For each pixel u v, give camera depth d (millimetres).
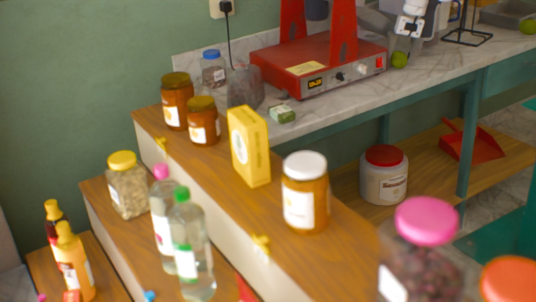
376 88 1798
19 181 1804
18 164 1780
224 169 1355
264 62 1831
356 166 2573
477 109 2107
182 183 1461
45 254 1678
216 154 1421
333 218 1157
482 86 2075
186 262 1152
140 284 1285
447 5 2191
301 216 1088
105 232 1541
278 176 1311
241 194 1257
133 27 1803
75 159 1879
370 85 1822
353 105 1702
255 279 1214
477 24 2274
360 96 1754
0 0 1562
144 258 1359
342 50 1743
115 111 1887
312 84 1724
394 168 2216
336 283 992
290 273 1029
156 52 1882
